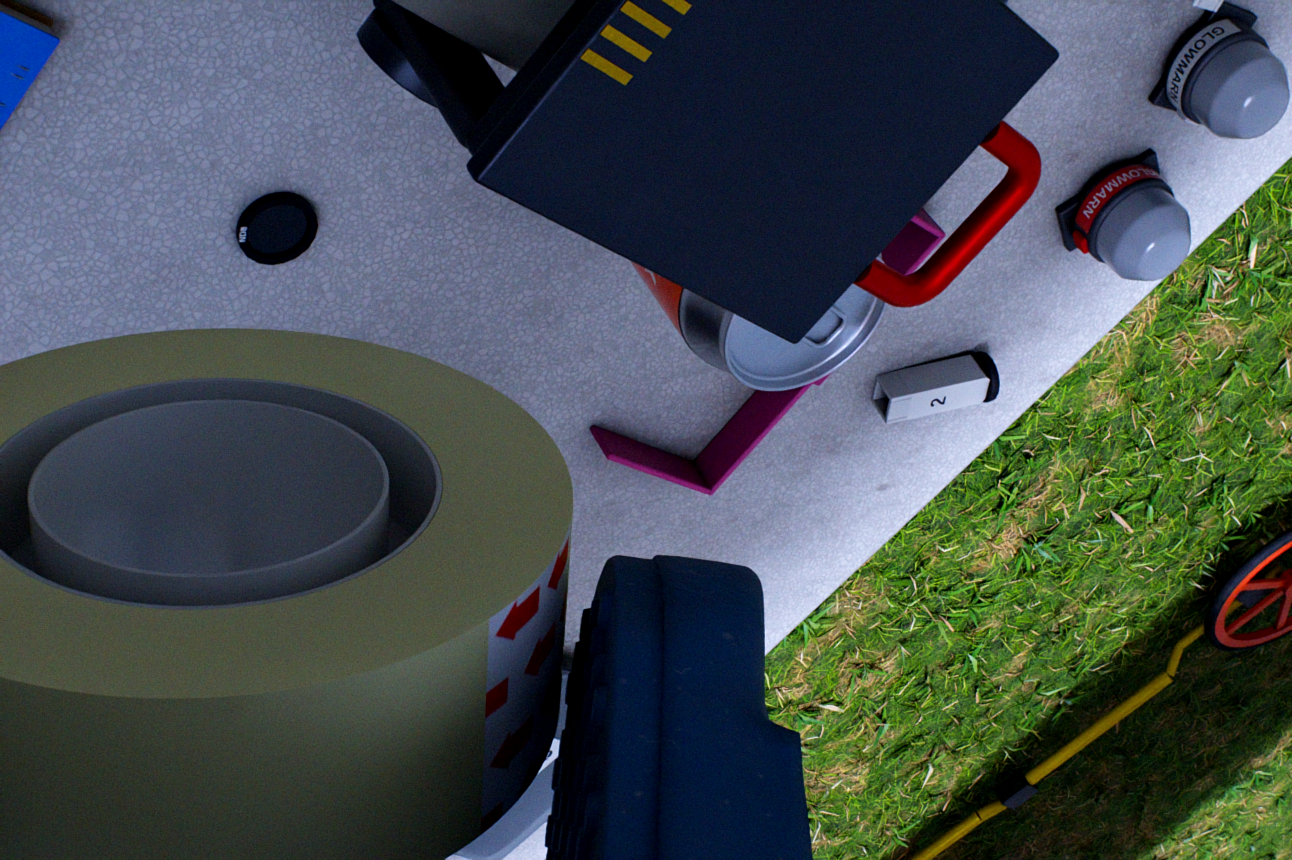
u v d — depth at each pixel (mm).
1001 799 2795
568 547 132
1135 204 693
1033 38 387
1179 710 2977
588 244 617
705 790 109
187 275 552
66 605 116
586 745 119
